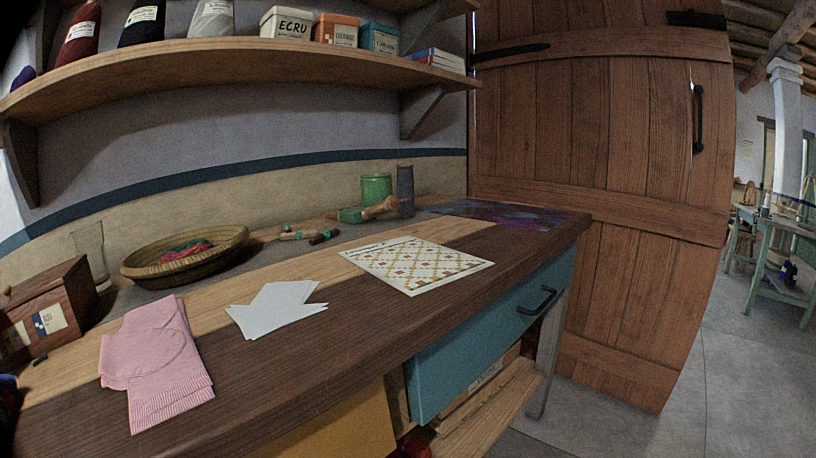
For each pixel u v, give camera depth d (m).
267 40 0.376
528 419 1.025
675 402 0.966
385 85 0.810
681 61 0.603
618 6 0.665
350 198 0.883
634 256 0.905
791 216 1.635
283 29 0.450
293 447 0.206
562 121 0.965
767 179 5.424
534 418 1.027
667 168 0.754
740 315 1.500
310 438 0.220
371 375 0.244
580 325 1.114
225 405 0.158
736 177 3.273
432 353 0.341
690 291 0.777
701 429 0.786
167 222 0.474
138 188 0.397
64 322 0.138
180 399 0.147
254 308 0.291
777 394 0.755
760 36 1.354
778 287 1.338
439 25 0.974
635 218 0.862
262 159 0.639
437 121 1.104
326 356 0.228
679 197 0.748
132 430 0.101
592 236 1.002
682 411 0.907
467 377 0.425
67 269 0.161
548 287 0.587
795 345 1.005
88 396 0.102
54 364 0.099
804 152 2.314
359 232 0.603
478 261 0.435
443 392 0.381
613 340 1.021
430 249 0.489
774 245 1.847
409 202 0.715
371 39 0.611
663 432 0.838
